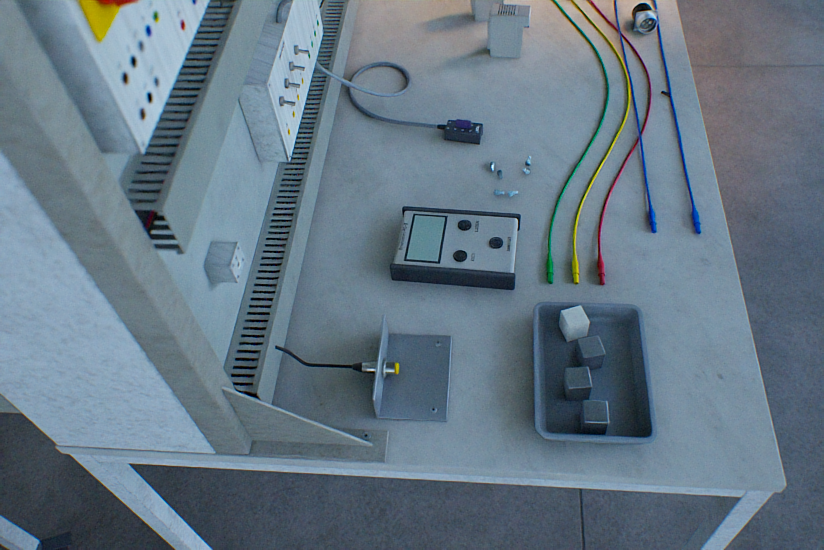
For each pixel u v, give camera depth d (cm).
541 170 132.2
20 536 157.1
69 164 57.9
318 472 106.5
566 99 143.2
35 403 95.0
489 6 158.2
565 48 152.8
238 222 105.0
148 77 66.8
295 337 114.6
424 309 115.9
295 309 117.8
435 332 113.2
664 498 168.9
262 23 96.5
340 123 144.0
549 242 121.3
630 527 165.6
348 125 143.5
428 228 121.2
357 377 109.4
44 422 99.8
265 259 111.7
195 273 90.3
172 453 104.4
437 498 172.9
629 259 118.8
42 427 101.2
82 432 101.5
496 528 167.7
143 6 65.6
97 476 116.0
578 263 119.1
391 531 169.1
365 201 130.9
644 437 99.6
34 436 190.9
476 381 107.5
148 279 71.5
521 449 100.7
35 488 182.1
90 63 58.4
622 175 130.0
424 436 102.9
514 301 115.5
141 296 72.1
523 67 150.1
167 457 105.7
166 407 92.5
